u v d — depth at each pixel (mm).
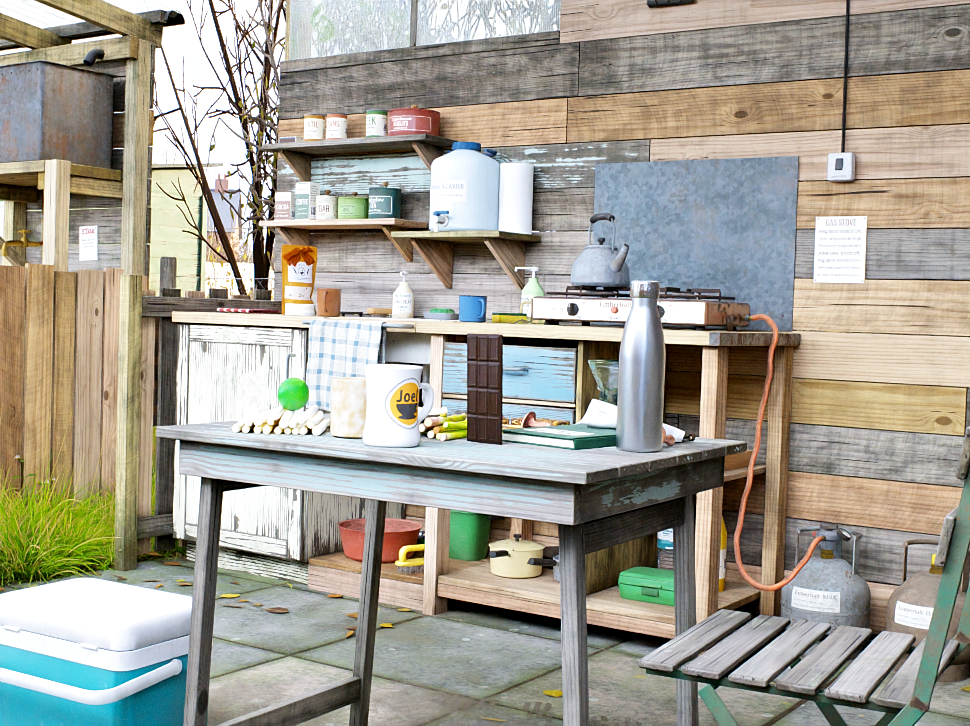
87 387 5195
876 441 3650
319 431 2062
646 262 4044
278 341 4170
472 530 4183
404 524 4305
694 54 3947
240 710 2868
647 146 4043
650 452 1978
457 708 2938
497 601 3724
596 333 3486
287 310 4305
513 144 4323
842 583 3442
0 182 5628
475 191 4168
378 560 2548
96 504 5022
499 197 4230
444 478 1847
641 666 1699
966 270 3503
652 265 4032
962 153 3505
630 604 3538
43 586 2540
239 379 4277
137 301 4308
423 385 1982
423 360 3945
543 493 1761
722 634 1864
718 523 3375
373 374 1919
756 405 3851
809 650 3470
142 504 4420
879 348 3640
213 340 4337
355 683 2539
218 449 2080
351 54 4709
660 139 4018
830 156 3673
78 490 5180
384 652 3409
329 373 3930
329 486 1959
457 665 3307
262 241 7607
